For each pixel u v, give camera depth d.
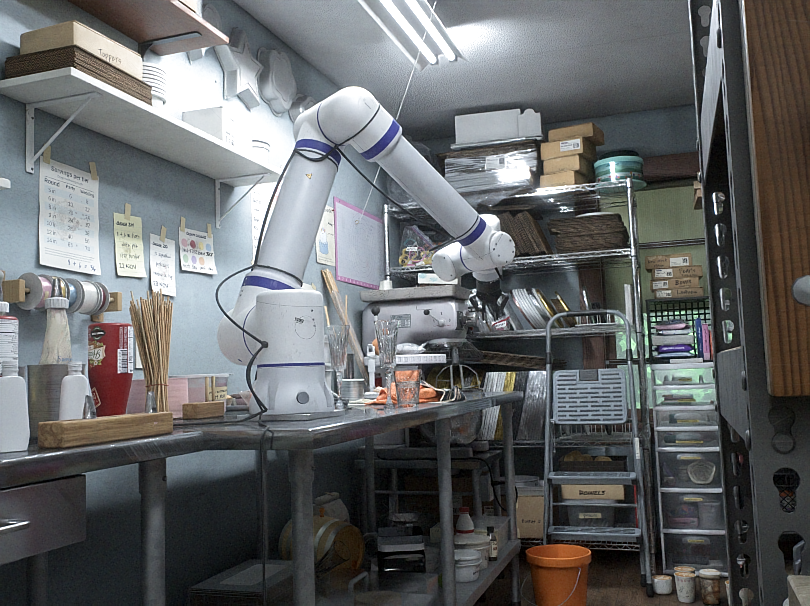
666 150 4.401
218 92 2.843
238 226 2.917
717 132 0.917
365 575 2.361
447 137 4.826
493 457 3.781
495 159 4.154
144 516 1.431
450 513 2.430
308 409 1.777
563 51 3.575
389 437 3.819
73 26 1.867
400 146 2.099
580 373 3.841
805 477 0.480
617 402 3.749
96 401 1.466
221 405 2.084
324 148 2.112
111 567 2.162
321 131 2.105
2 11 1.921
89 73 1.868
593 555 4.296
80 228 2.126
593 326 3.914
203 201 2.706
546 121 4.582
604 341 4.438
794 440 0.482
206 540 2.598
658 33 3.417
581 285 4.483
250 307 1.947
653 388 3.926
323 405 1.805
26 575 1.883
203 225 2.697
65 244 2.067
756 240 0.490
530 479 4.240
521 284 4.614
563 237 4.022
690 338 3.958
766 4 0.471
